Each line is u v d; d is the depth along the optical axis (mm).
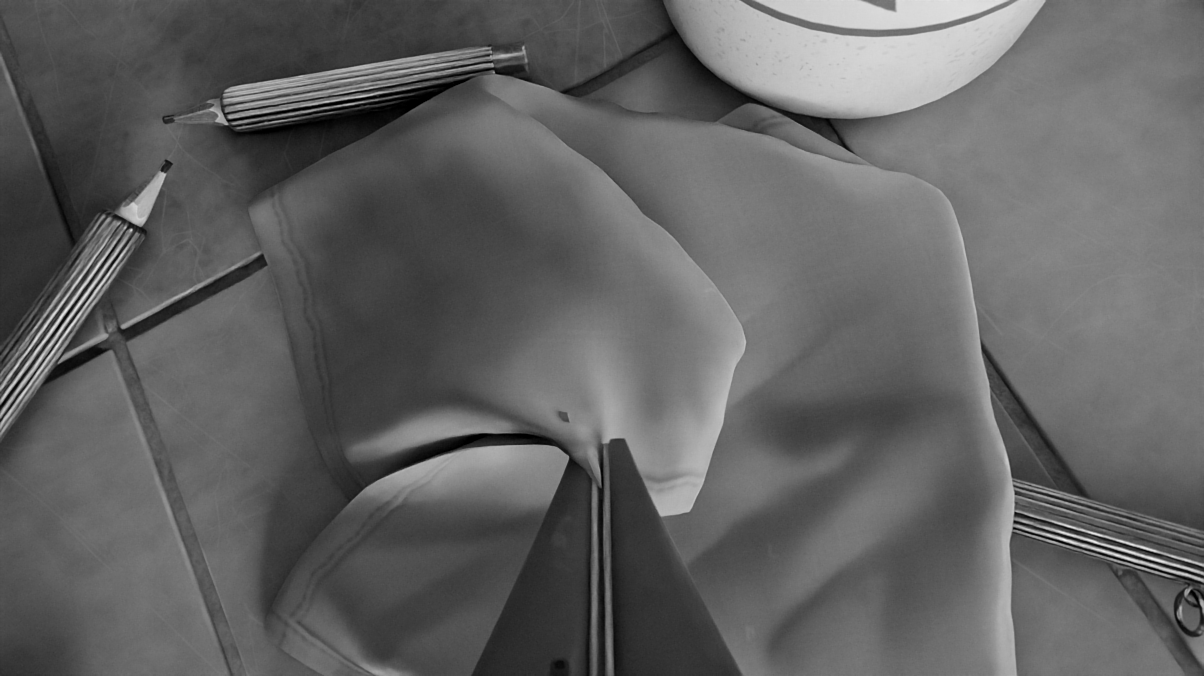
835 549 168
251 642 185
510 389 151
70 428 201
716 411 163
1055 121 189
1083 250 182
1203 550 155
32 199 217
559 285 173
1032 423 176
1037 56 193
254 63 219
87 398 203
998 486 157
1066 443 173
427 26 215
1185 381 173
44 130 223
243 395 198
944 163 190
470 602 169
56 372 207
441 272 191
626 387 164
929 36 156
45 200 217
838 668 167
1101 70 190
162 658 186
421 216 194
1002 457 158
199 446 197
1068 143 187
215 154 214
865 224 174
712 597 173
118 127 219
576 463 145
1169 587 165
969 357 165
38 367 197
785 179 180
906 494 162
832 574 168
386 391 174
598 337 166
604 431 157
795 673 168
